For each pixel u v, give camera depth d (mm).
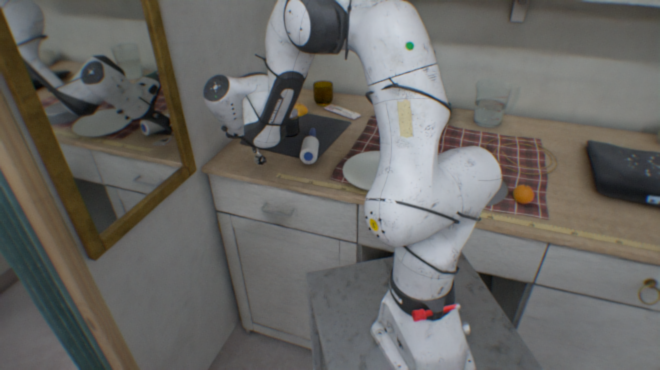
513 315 1248
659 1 1026
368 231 1212
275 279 1503
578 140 1392
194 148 1245
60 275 920
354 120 1543
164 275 1215
